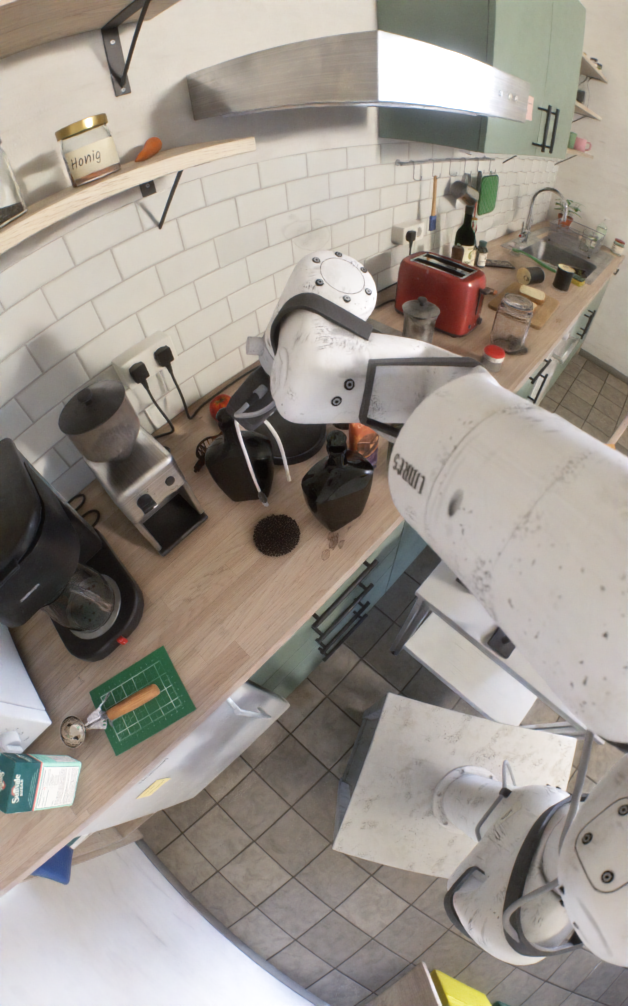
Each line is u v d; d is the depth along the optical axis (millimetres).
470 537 132
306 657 1087
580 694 92
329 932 913
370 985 763
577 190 1570
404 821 519
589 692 89
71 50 209
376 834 510
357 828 518
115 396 507
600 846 89
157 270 646
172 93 386
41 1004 208
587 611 90
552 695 717
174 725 566
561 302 1209
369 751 587
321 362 246
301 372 247
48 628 658
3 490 416
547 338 1065
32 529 389
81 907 579
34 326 526
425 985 660
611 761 1138
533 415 132
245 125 527
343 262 268
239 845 1114
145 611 673
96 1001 309
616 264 1539
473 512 130
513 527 115
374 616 1564
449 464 141
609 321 2081
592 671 87
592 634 88
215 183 589
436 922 904
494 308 1141
